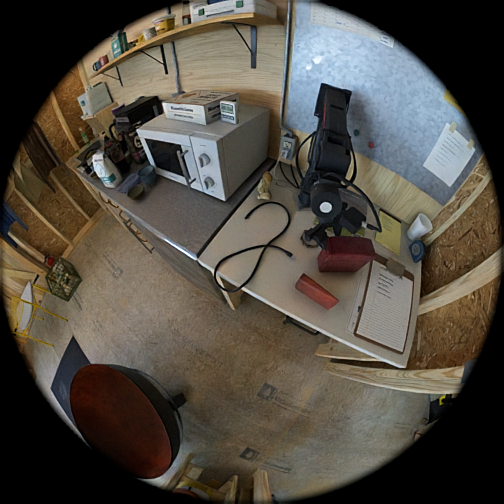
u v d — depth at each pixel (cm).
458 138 25.2
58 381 83.8
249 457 77.1
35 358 86.4
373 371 60.4
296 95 52.9
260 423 93.2
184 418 92.9
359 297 50.3
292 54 39.4
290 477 63.6
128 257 159.0
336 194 29.7
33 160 69.0
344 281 53.2
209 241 62.5
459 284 34.0
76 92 81.0
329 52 32.9
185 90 70.7
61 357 99.6
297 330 128.4
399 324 44.4
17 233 83.7
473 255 33.7
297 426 90.5
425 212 55.7
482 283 24.8
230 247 59.5
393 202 64.2
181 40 44.2
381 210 67.7
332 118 31.0
